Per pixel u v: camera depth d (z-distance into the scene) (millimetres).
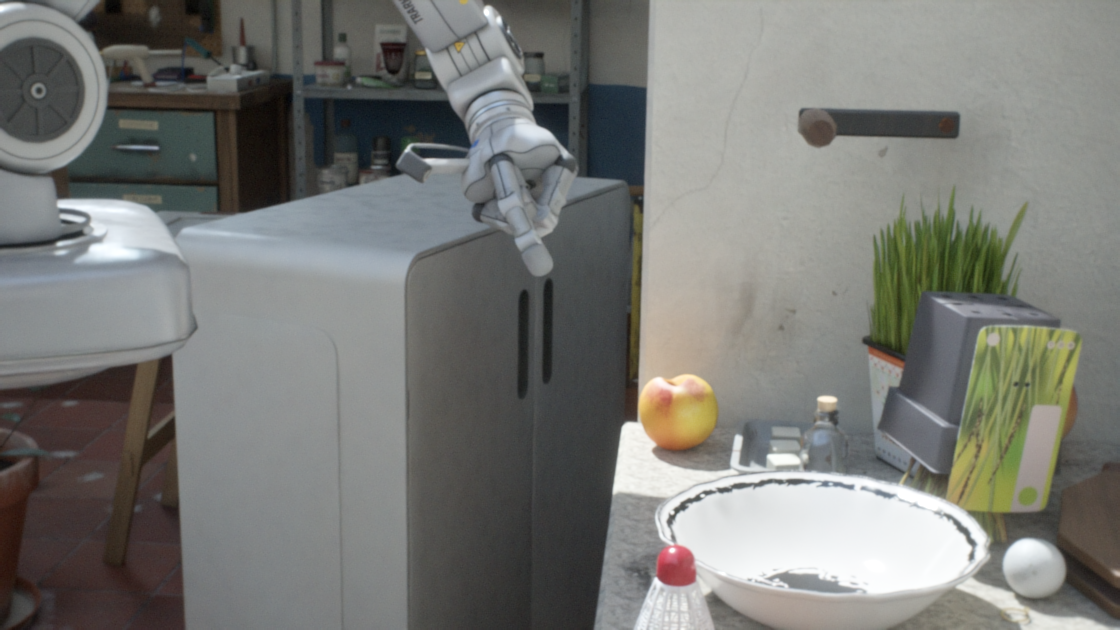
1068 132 1342
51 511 3328
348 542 1967
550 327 2308
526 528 2299
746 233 1389
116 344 947
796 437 1323
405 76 4756
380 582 1959
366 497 1940
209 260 1967
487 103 1257
